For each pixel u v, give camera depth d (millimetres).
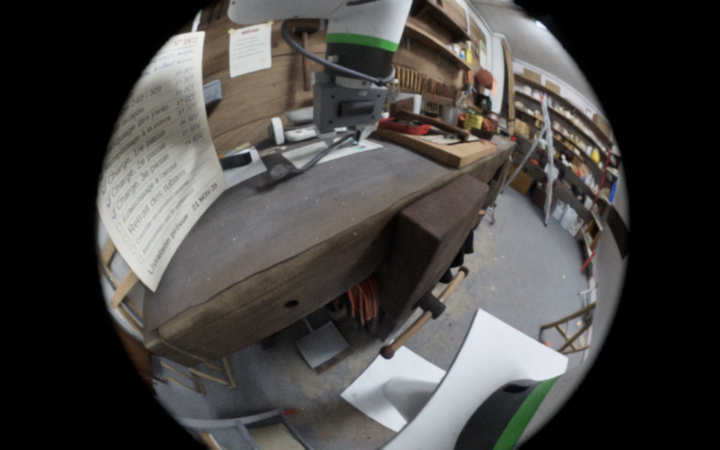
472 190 205
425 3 234
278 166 196
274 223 151
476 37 610
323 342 763
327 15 73
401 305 255
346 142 340
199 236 136
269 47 270
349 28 96
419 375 604
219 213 166
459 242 253
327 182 205
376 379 608
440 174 231
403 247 186
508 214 1581
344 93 197
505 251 1176
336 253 148
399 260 204
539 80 703
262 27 186
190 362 74
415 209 169
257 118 431
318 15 70
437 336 766
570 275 781
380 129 376
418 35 426
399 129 337
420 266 174
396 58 560
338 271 167
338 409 481
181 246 122
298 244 133
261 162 284
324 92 181
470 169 279
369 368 655
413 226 158
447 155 255
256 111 413
